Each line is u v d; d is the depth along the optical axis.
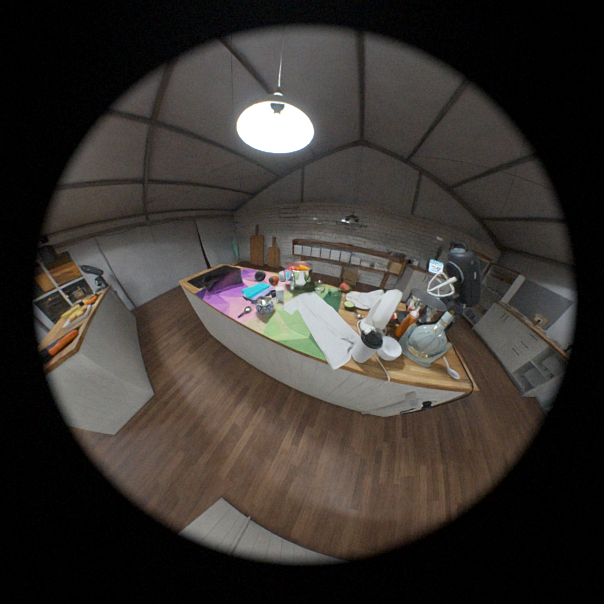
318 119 0.915
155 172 0.707
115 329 0.534
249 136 0.319
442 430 0.402
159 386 0.628
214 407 0.678
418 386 0.291
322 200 2.557
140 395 0.413
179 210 1.940
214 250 3.341
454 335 1.376
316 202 2.507
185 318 1.558
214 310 0.696
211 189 1.940
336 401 0.748
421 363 0.338
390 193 1.860
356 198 2.235
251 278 0.982
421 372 0.314
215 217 3.036
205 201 2.251
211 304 0.634
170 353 0.983
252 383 0.954
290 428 0.650
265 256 4.018
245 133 0.291
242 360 1.155
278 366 0.714
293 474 0.356
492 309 0.990
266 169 1.989
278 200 2.943
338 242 2.852
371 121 0.842
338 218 2.533
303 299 0.720
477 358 0.864
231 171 1.669
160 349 0.975
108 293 0.641
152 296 1.857
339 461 0.428
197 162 1.042
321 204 2.493
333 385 0.555
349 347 0.433
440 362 0.328
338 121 0.959
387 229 2.200
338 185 2.215
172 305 1.791
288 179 2.508
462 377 0.239
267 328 0.521
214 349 1.204
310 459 0.451
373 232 2.374
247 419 0.664
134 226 1.108
